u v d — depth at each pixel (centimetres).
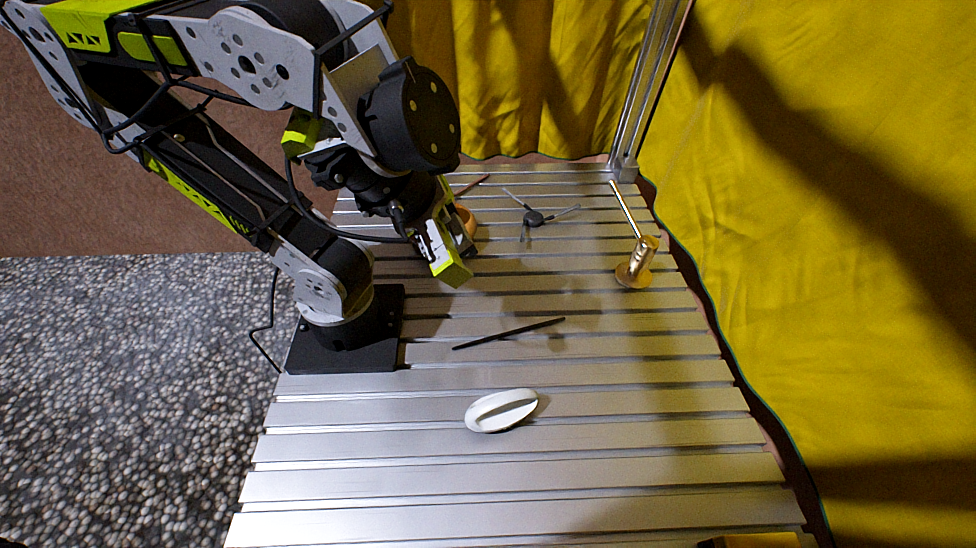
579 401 48.3
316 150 27.4
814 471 42.0
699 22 59.0
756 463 43.6
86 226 151.6
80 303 147.0
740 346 51.0
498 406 42.6
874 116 34.4
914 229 30.8
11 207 143.5
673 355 52.7
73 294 149.9
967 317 28.5
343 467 44.3
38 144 125.3
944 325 29.9
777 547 34.0
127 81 35.2
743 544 34.1
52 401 121.9
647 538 40.0
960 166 28.0
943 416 30.2
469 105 74.9
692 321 56.3
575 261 64.0
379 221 70.2
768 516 40.3
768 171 46.9
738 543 34.2
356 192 31.2
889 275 32.8
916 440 32.1
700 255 62.0
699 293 79.7
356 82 24.7
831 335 38.4
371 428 47.2
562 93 73.3
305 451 44.2
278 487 41.8
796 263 42.3
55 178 135.0
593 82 72.0
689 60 62.4
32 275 156.1
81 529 99.7
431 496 41.7
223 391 124.4
